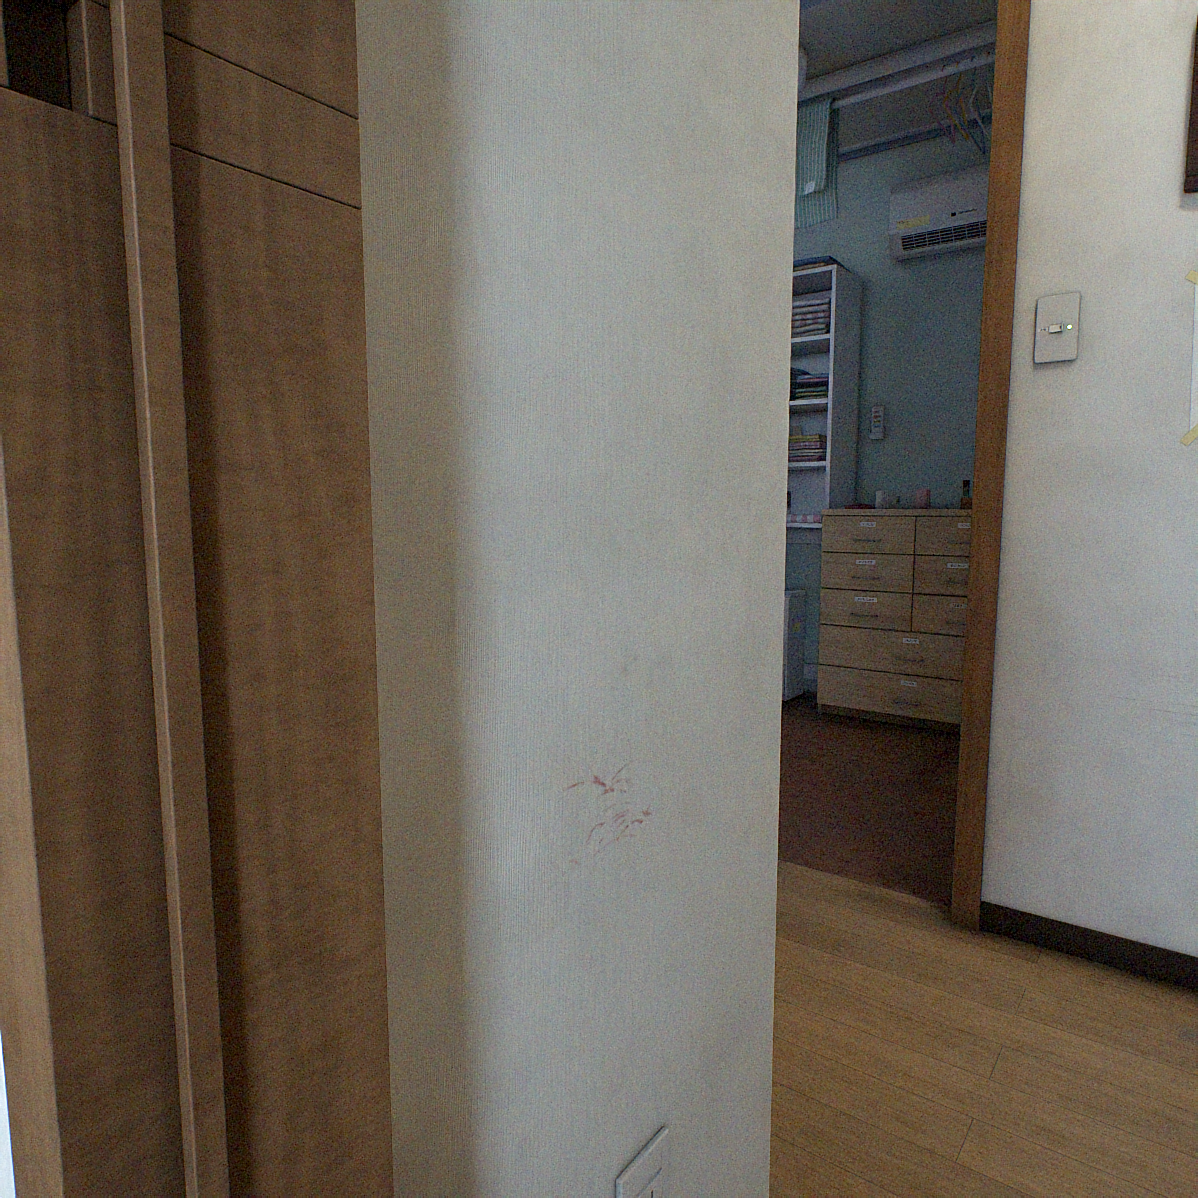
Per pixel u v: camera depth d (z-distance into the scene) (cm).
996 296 170.0
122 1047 28.1
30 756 25.3
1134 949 166.3
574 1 54.1
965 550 329.5
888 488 389.5
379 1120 37.5
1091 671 167.0
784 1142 122.4
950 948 176.0
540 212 52.9
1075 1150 120.8
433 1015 50.2
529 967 57.3
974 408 364.0
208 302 28.7
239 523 30.2
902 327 378.9
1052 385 166.4
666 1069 73.8
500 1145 56.1
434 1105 50.8
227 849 30.7
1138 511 159.7
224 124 28.7
